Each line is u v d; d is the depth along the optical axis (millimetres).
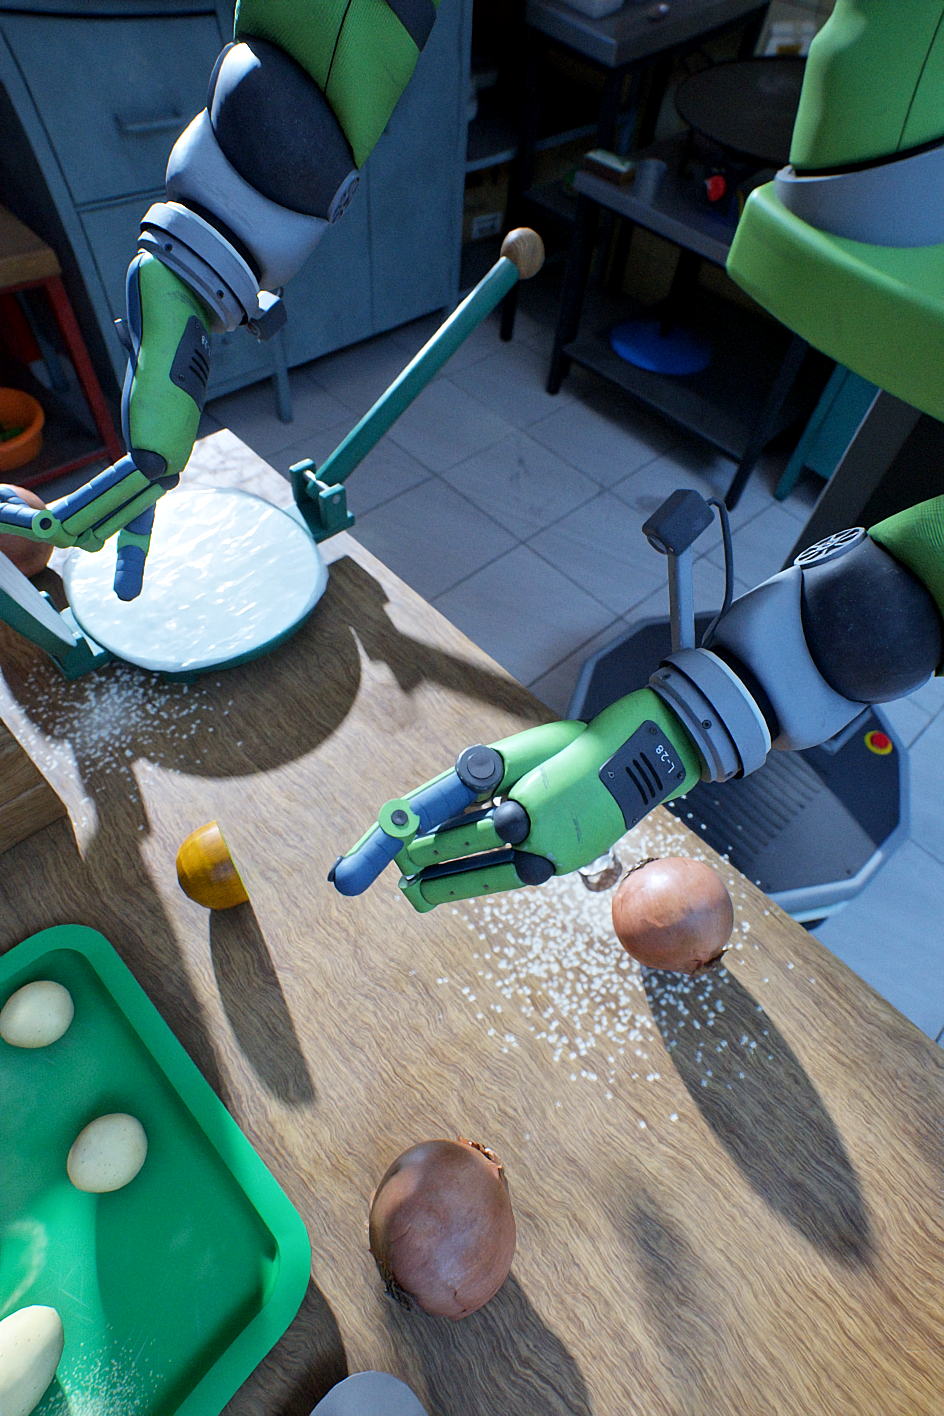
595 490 2131
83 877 505
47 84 1389
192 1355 373
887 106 649
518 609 1851
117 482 405
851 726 1364
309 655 625
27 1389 349
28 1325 356
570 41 1832
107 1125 395
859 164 676
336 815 545
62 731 566
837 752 1353
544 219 2666
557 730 328
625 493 2134
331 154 406
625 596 1905
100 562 618
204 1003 466
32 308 1981
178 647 576
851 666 330
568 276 2087
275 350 2004
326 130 401
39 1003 425
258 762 564
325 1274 396
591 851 318
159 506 661
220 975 476
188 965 478
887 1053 482
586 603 1880
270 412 2209
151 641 577
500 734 596
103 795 539
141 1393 368
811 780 1314
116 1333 377
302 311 1984
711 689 324
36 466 1791
